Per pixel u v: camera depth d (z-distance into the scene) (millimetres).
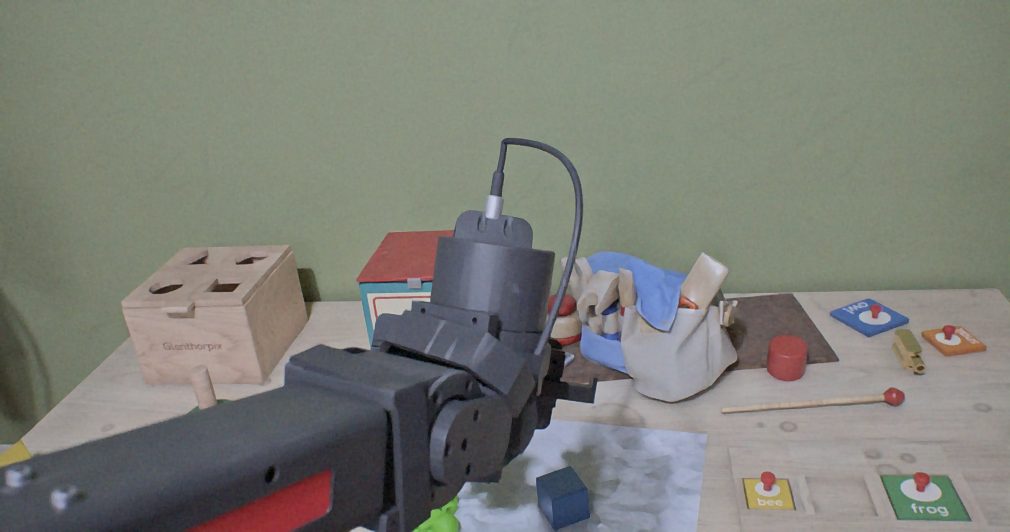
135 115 1167
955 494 734
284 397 318
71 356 1372
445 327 392
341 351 355
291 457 275
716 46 1015
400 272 958
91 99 1166
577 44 1038
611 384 962
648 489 794
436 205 1160
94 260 1283
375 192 1165
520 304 403
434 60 1072
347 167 1154
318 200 1183
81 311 1329
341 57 1088
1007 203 1046
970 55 978
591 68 1048
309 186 1175
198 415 290
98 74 1148
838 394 902
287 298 1115
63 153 1209
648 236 1135
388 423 326
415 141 1124
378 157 1141
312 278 1240
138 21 1107
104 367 1116
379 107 1110
